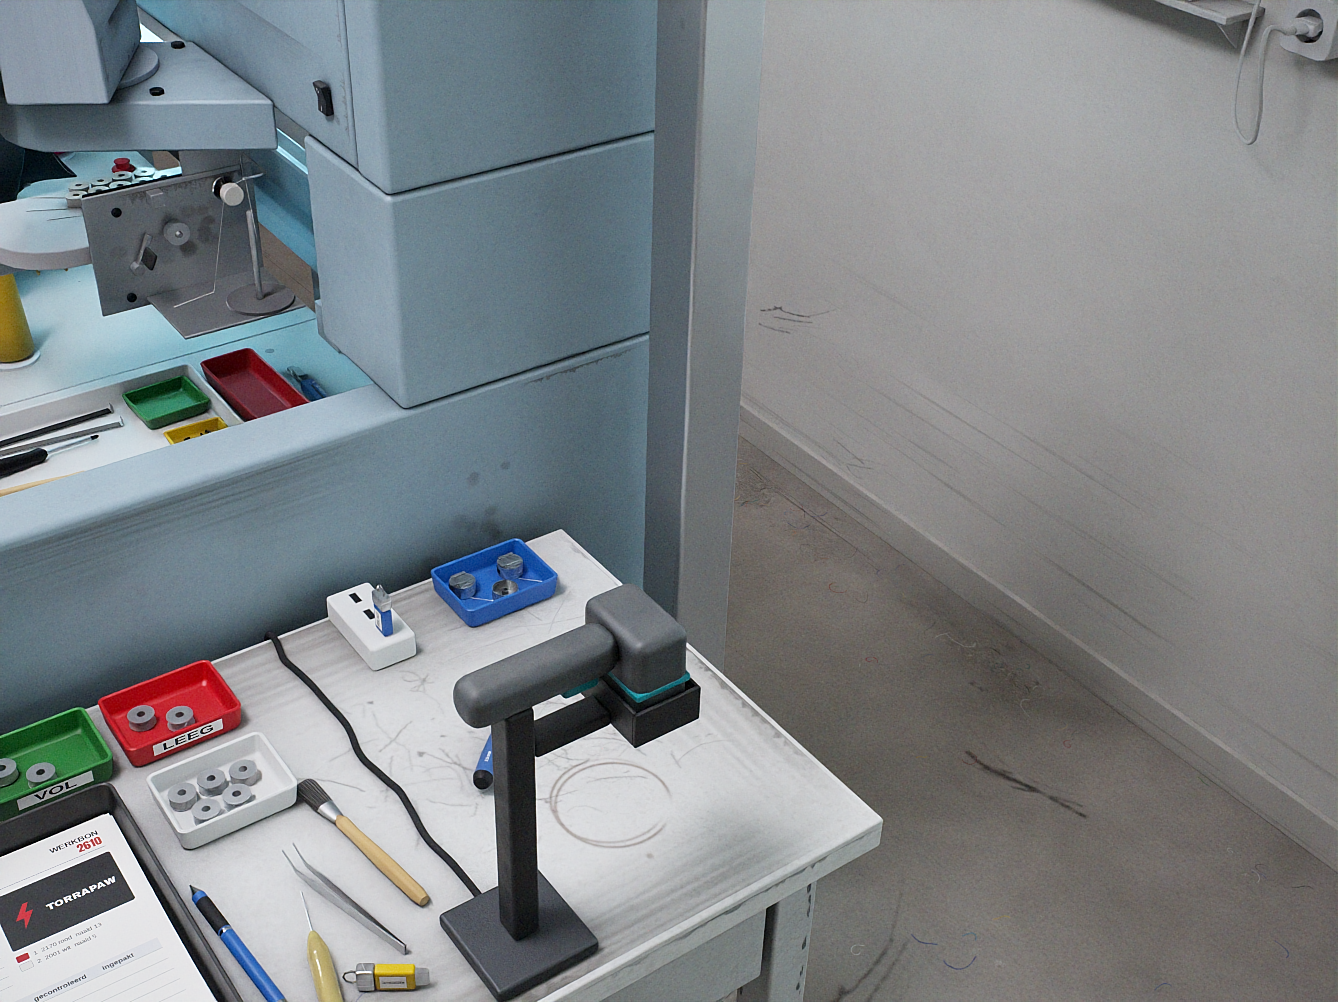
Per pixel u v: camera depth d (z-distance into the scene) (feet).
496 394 4.514
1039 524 8.494
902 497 9.381
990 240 8.129
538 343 4.515
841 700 8.413
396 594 4.543
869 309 9.086
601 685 3.300
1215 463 7.393
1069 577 8.434
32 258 4.775
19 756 3.956
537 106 4.130
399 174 3.985
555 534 4.802
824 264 9.292
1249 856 7.589
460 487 4.603
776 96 9.168
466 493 4.627
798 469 10.092
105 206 4.413
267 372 5.621
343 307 4.465
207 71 4.564
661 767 4.003
